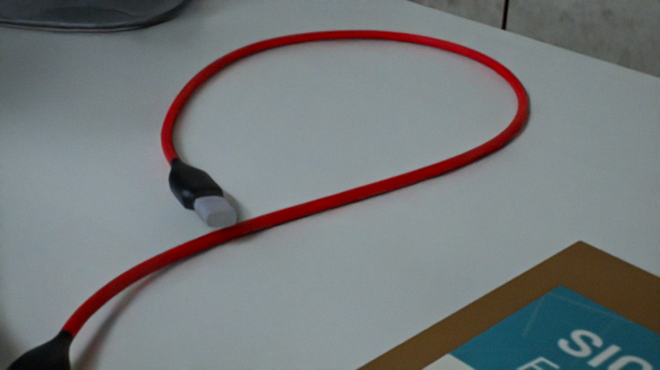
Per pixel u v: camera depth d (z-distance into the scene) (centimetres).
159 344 24.0
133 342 24.1
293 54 39.2
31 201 29.4
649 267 27.4
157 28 41.2
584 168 32.0
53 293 25.6
